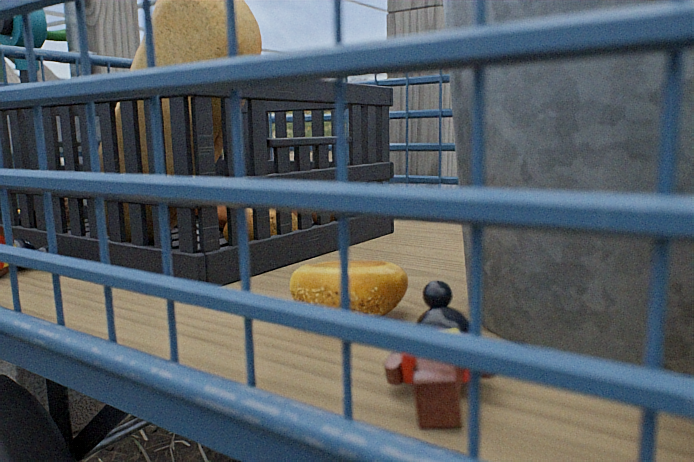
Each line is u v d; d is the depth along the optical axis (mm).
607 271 272
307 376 283
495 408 247
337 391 266
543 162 280
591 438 222
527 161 287
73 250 529
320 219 558
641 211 137
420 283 452
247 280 234
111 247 494
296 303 210
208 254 440
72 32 1017
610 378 147
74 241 526
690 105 242
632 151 254
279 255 508
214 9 437
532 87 276
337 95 194
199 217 435
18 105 300
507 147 296
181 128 423
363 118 674
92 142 280
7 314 345
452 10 326
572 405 248
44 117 528
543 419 237
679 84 138
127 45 1071
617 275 270
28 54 300
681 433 224
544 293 295
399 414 243
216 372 290
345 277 204
